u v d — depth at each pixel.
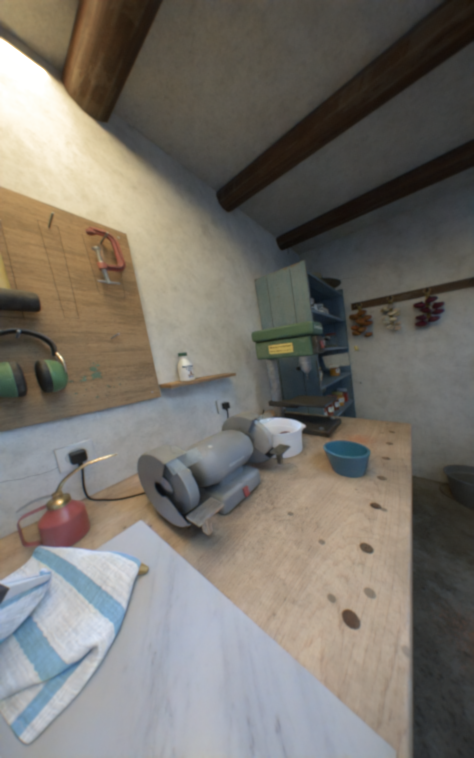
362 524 0.396
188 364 0.773
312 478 0.554
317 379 1.123
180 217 0.864
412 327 1.428
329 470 0.583
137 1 0.440
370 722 0.187
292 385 1.223
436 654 0.677
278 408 1.003
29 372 0.487
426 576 0.903
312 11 0.517
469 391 1.316
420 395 1.471
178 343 0.824
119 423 0.645
